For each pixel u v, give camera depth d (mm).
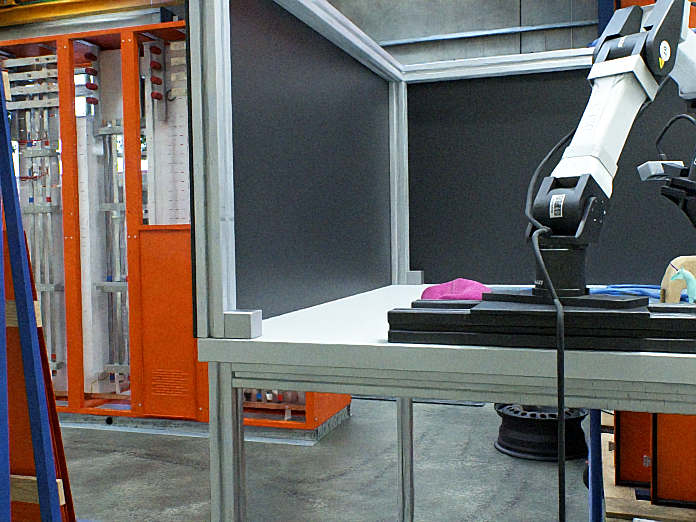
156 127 4064
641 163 1762
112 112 4199
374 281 1786
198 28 974
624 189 1777
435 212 1928
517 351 856
